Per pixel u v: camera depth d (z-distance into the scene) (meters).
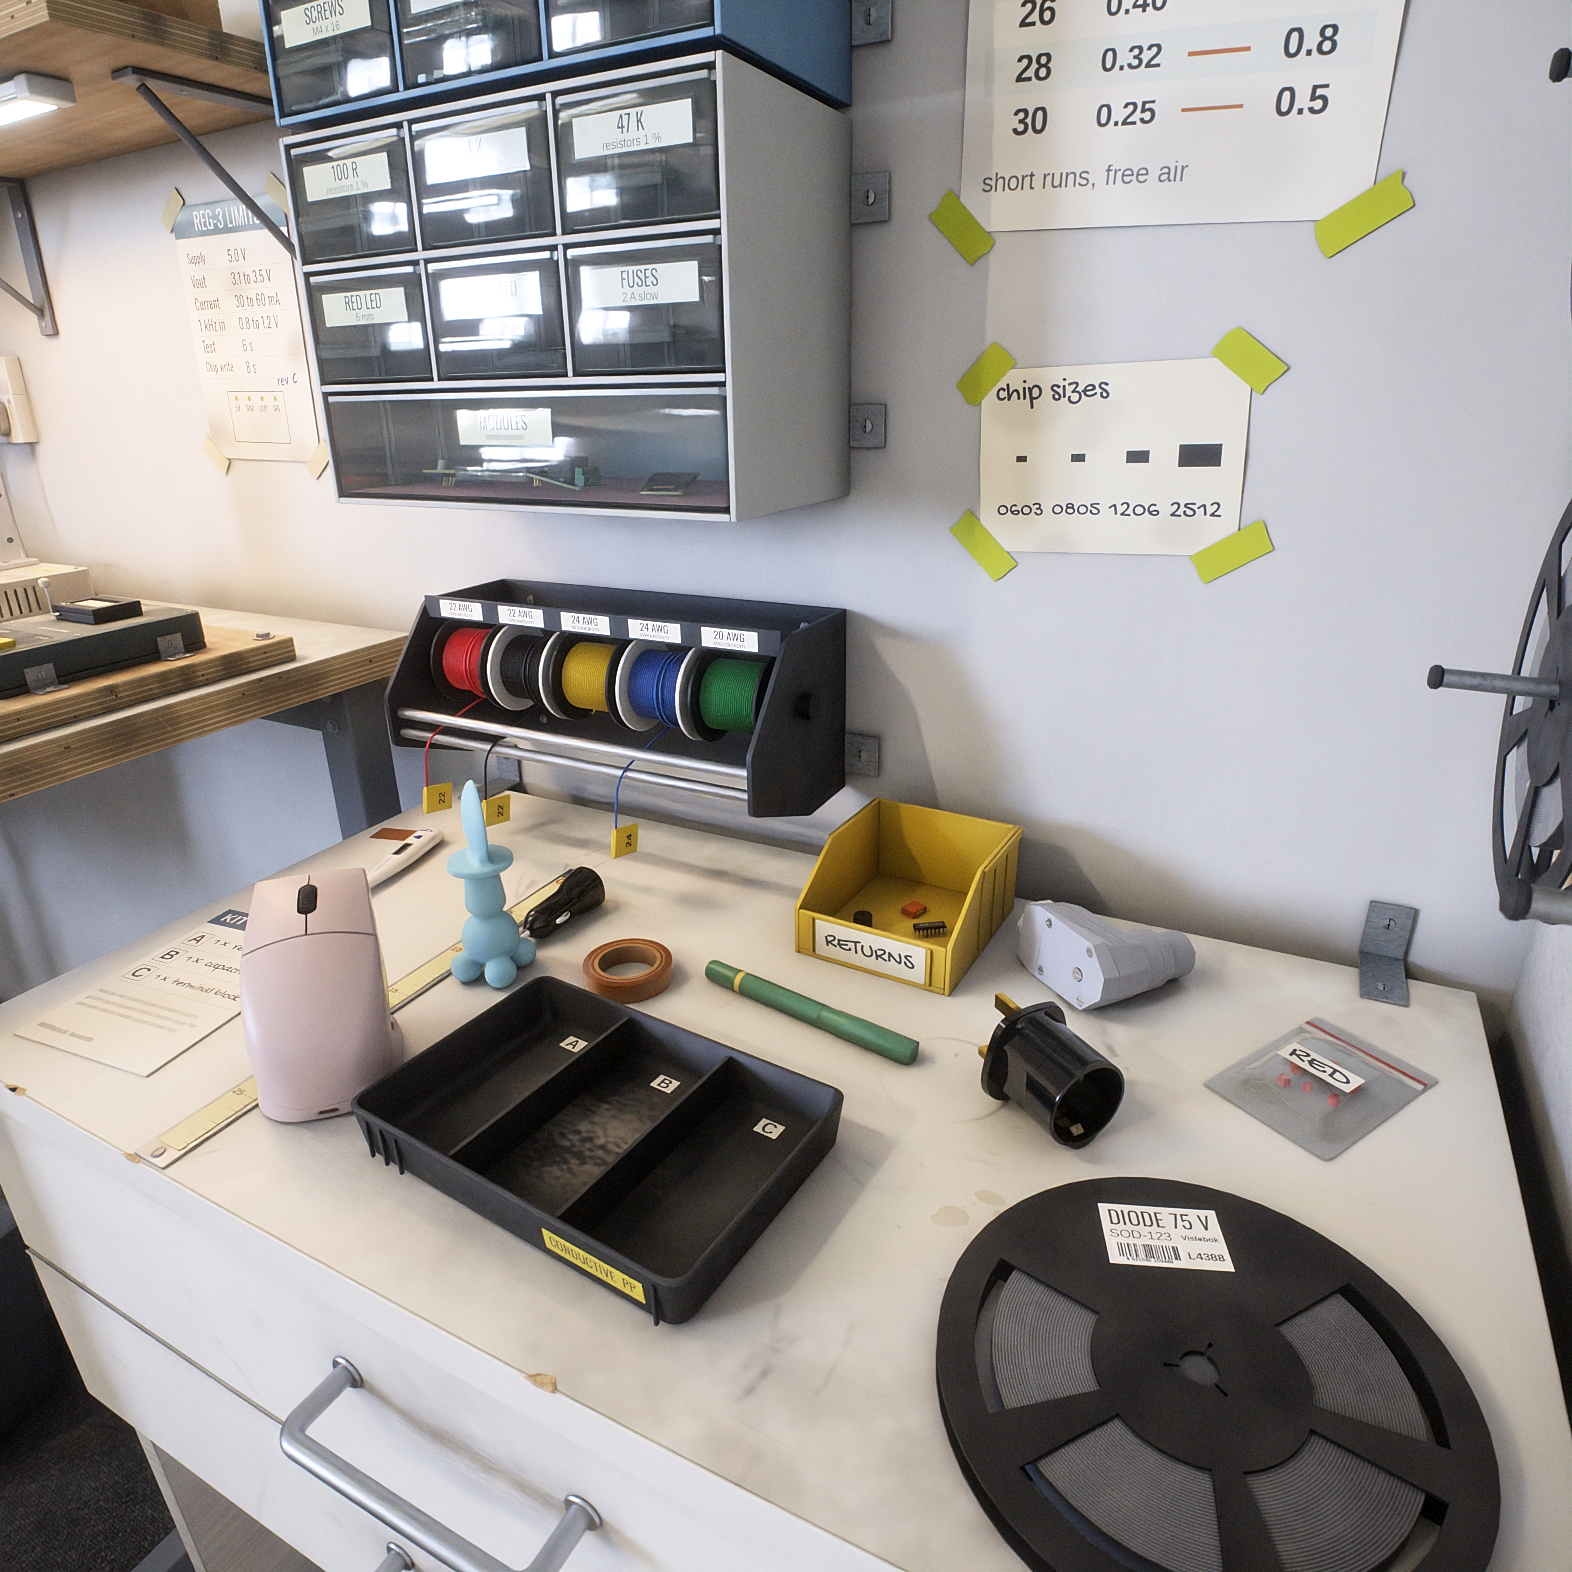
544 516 0.765
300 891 0.493
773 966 0.590
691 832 0.769
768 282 0.512
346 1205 0.419
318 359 0.621
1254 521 0.543
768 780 0.607
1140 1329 0.345
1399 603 0.524
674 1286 0.347
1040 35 0.509
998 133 0.535
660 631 0.639
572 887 0.638
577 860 0.726
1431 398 0.488
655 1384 0.341
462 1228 0.407
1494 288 0.461
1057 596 0.607
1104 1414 0.316
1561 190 0.438
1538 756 0.389
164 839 1.192
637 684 0.659
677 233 0.488
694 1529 0.336
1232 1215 0.393
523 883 0.693
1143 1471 0.300
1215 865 0.617
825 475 0.607
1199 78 0.485
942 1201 0.418
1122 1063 0.501
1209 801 0.606
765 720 0.591
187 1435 0.563
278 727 1.010
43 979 1.508
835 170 0.558
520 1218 0.389
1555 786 0.365
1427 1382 0.324
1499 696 0.517
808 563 0.676
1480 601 0.507
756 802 0.597
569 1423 0.340
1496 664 0.512
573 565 0.768
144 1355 0.549
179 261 0.854
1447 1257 0.383
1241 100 0.481
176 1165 0.440
